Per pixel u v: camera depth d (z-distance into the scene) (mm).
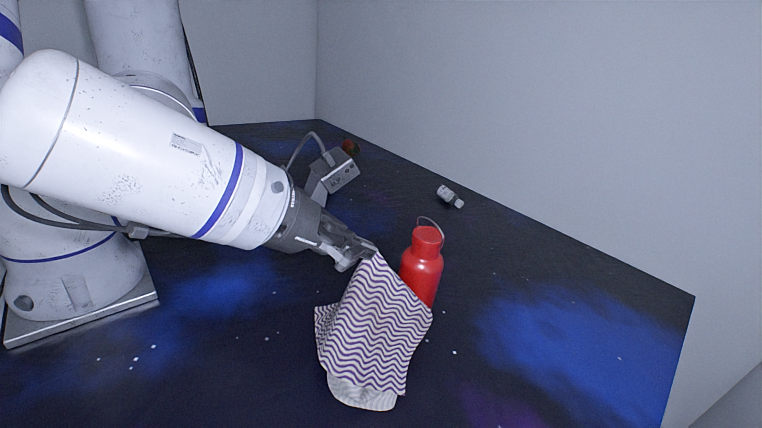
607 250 1029
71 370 465
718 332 865
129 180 217
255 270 707
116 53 466
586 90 968
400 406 482
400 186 1219
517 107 1140
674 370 604
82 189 209
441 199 1161
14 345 481
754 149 738
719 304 850
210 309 597
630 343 652
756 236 768
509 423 479
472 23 1191
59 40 1230
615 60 897
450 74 1315
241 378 489
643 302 777
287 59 1907
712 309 863
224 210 263
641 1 825
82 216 482
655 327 704
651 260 945
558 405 514
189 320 570
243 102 1851
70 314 518
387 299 473
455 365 557
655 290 828
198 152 245
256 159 296
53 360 474
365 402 454
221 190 257
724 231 810
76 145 195
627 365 602
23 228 450
